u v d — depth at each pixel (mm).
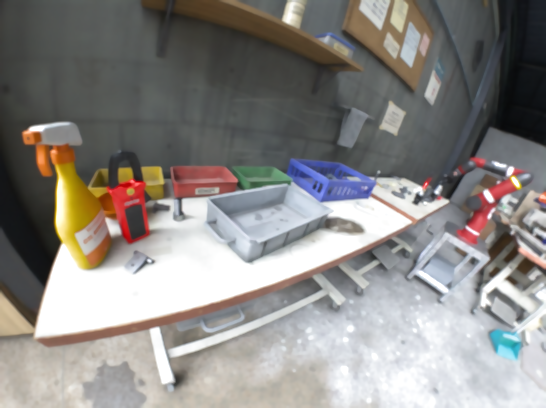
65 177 204
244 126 731
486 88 2024
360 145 1187
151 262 316
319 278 1186
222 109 647
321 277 1197
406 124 1364
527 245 950
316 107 847
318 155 1038
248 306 385
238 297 315
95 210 265
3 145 309
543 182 2884
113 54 374
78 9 251
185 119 602
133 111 498
